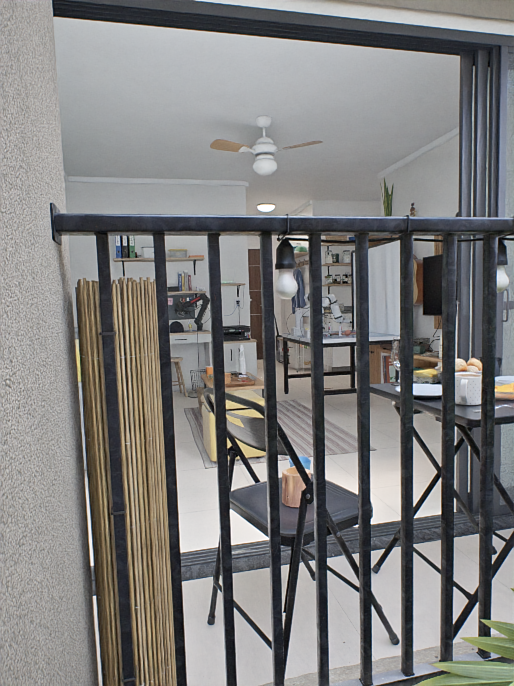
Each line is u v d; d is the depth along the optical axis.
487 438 0.978
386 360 4.906
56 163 0.809
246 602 1.615
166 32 2.533
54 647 0.604
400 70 3.040
